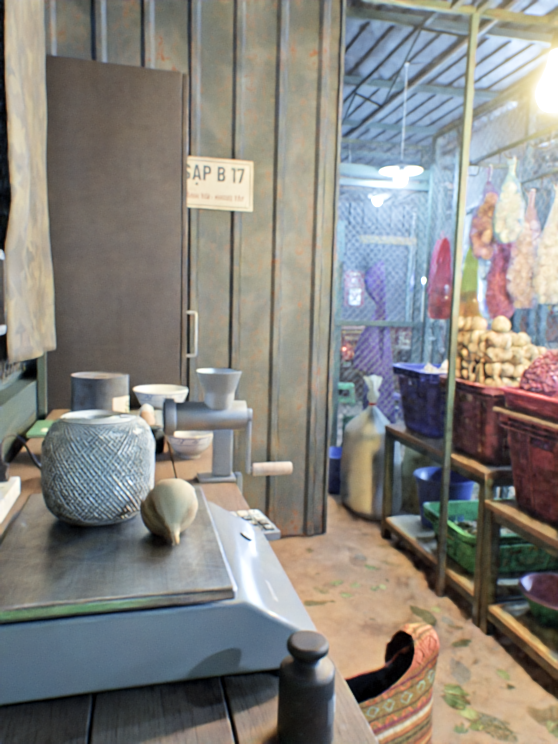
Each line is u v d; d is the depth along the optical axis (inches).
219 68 106.40
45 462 26.76
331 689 19.48
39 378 78.79
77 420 27.13
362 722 20.87
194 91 105.02
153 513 25.59
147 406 69.65
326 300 115.44
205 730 20.28
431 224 158.32
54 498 26.52
